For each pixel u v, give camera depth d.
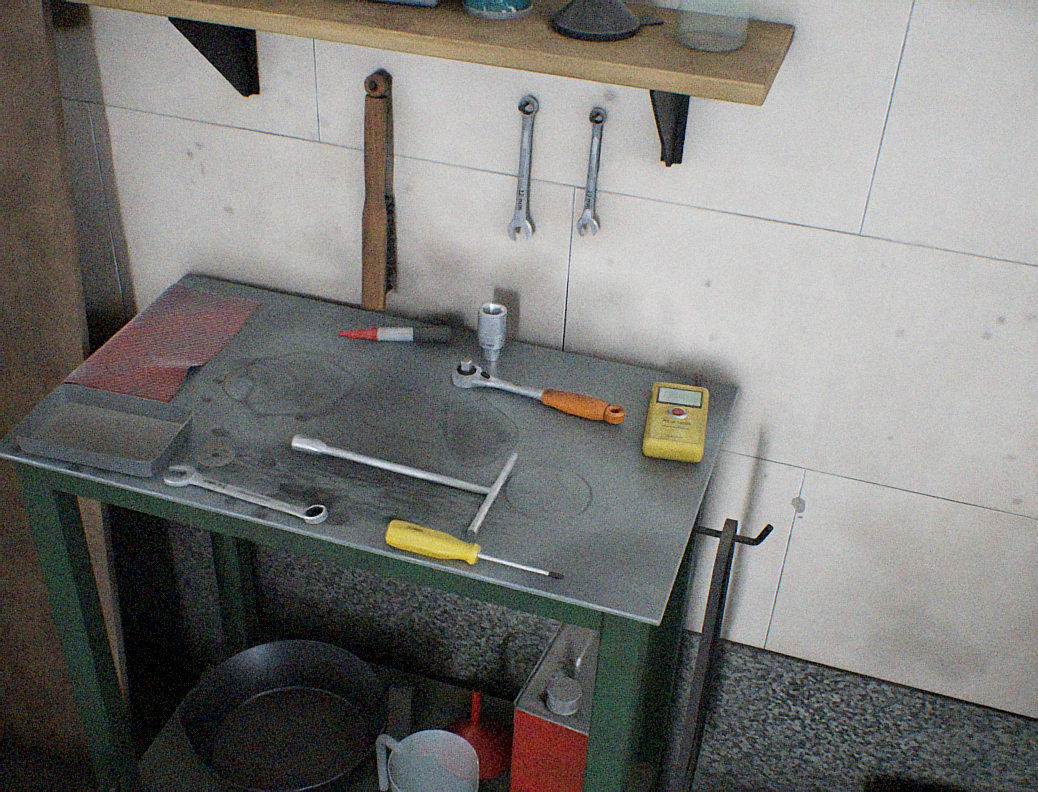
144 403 1.312
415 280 1.480
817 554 1.519
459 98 1.326
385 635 1.856
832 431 1.412
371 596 1.816
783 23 1.174
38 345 1.555
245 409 1.343
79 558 1.382
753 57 1.096
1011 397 1.317
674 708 1.744
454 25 1.140
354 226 1.464
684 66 1.074
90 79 1.466
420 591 1.776
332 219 1.468
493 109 1.321
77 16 1.422
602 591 1.134
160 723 2.022
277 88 1.391
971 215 1.220
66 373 1.562
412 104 1.348
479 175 1.371
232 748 1.729
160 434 1.300
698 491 1.253
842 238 1.277
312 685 1.819
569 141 1.314
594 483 1.259
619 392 1.389
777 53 1.106
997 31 1.118
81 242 1.616
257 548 1.837
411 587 1.777
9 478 1.686
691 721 1.369
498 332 1.403
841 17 1.154
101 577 1.722
